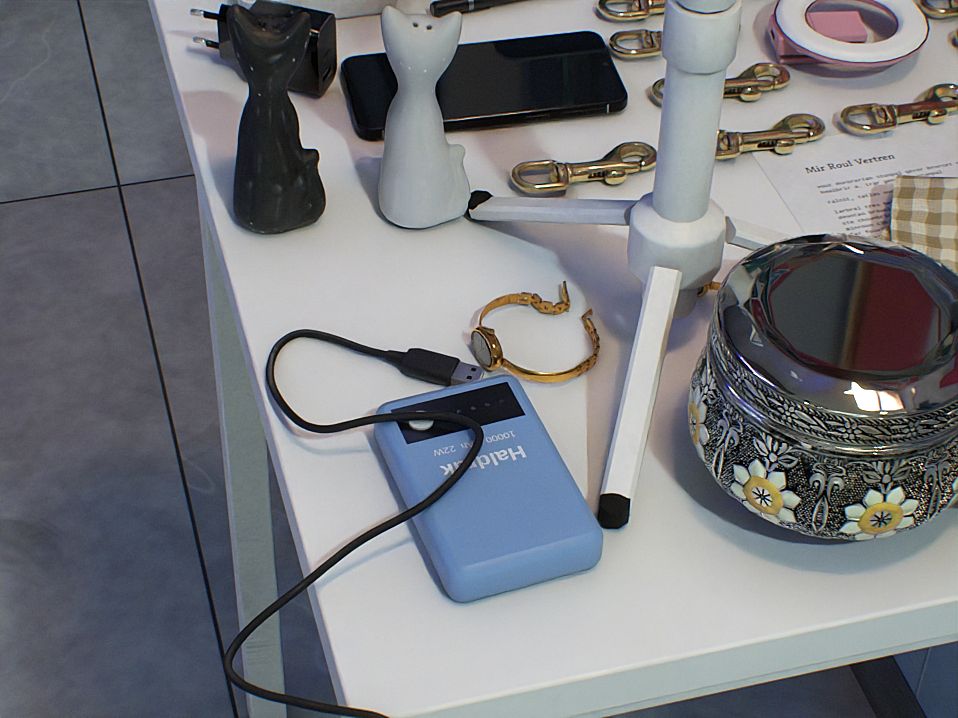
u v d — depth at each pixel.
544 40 1.048
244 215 0.924
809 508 0.753
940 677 1.504
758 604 0.765
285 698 0.722
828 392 0.728
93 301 2.021
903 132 1.007
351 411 0.842
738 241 0.847
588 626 0.755
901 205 0.933
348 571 0.773
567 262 0.922
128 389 1.923
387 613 0.758
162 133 2.246
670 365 0.869
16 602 1.715
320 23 0.994
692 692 0.807
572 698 0.744
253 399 1.350
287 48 0.874
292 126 0.912
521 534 0.763
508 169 0.976
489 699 0.729
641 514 0.800
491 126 0.999
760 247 0.853
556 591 0.768
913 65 1.054
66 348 1.966
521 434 0.805
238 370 1.328
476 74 1.023
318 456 0.821
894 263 0.785
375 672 0.736
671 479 0.816
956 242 0.918
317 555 0.779
